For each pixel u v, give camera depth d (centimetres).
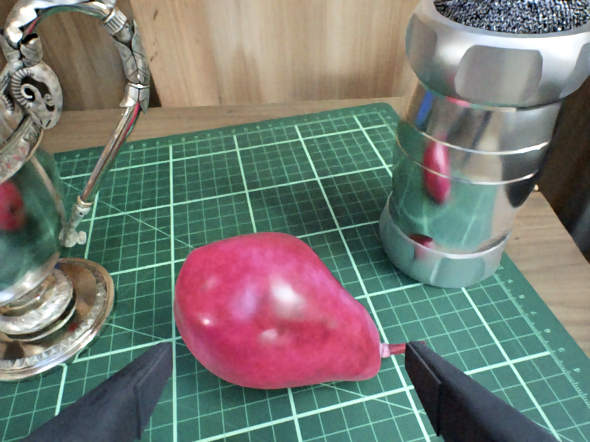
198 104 37.8
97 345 20.3
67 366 19.6
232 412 17.8
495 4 13.4
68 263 23.0
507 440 8.3
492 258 20.4
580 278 22.3
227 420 17.6
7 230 14.3
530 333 19.9
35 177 14.9
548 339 19.6
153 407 12.0
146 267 23.7
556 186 56.9
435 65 14.5
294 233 25.1
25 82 13.9
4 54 13.5
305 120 34.1
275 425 17.3
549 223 25.3
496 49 13.2
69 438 8.4
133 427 10.7
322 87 46.1
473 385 10.7
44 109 14.7
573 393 17.8
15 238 14.7
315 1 39.9
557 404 17.5
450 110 15.6
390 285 22.1
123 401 10.2
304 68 44.5
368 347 16.7
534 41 12.9
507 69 13.5
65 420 9.0
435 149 16.7
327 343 15.4
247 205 27.1
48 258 17.0
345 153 30.7
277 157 30.7
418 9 15.5
